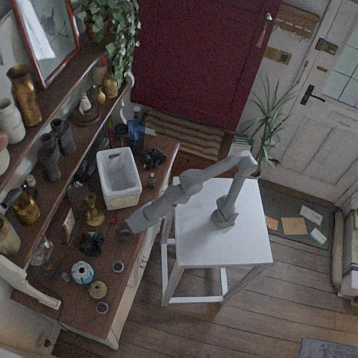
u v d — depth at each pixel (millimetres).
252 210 1581
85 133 1139
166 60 1789
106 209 1385
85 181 1432
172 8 1508
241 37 1538
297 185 2785
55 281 1170
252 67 1653
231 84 1798
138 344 1953
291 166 2630
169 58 1772
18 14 647
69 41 907
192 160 2375
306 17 1526
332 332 2118
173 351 1954
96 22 902
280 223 2626
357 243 2368
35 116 745
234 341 2035
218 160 2335
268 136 2139
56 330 1837
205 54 1686
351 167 2390
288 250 2495
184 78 1860
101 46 997
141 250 1583
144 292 2170
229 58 1663
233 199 1340
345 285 2282
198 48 1667
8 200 770
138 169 1528
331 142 2277
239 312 2162
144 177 1507
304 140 2358
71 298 1143
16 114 674
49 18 779
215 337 2040
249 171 1134
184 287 2228
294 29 1672
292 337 2081
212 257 1412
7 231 767
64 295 1145
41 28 760
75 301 1139
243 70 1690
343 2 1441
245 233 1502
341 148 2293
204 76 1808
